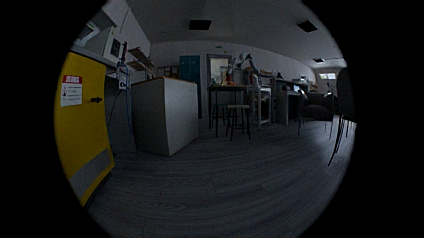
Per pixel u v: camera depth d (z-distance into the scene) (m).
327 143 0.988
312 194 0.391
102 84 0.603
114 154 1.064
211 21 2.440
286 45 3.193
